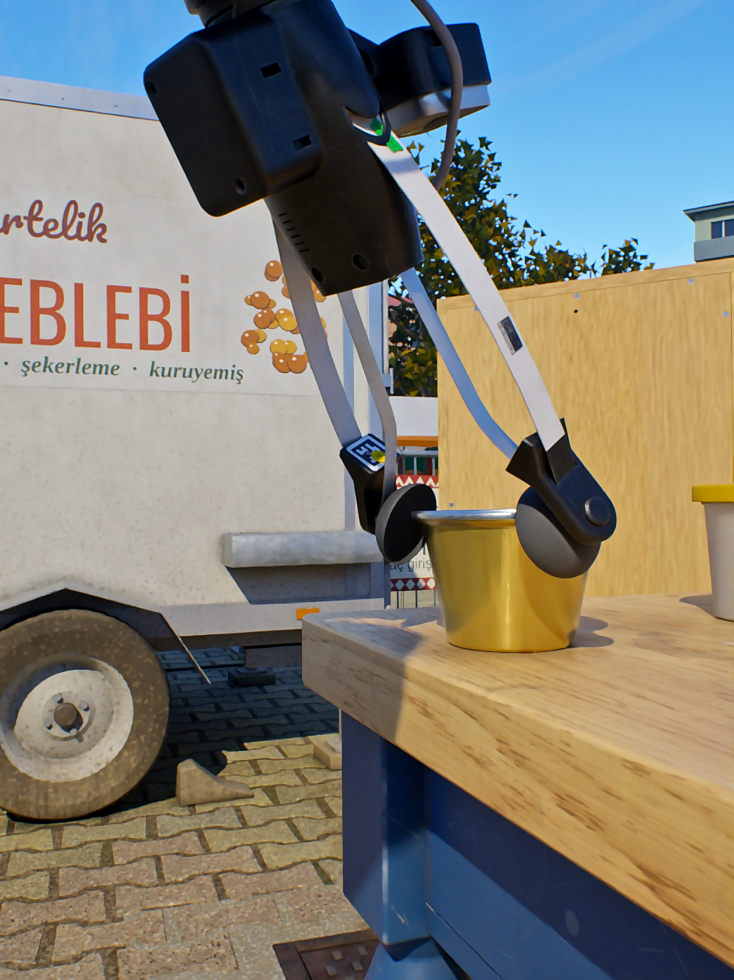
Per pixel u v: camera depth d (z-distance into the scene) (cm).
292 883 195.6
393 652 38.4
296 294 38.2
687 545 109.6
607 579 114.8
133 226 256.1
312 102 30.2
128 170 255.8
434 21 33.0
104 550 252.4
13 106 245.1
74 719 234.9
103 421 252.7
